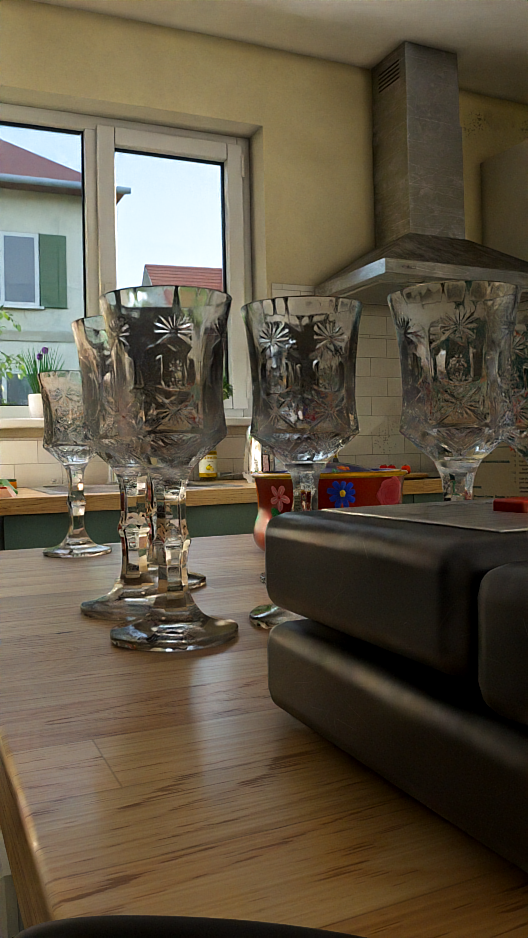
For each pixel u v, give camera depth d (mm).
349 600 219
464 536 185
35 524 1876
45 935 140
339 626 227
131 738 259
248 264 2891
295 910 158
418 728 189
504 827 161
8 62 2406
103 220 2642
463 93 3147
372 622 208
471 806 171
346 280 2636
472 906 157
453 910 156
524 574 159
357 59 2880
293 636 259
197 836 191
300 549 246
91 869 176
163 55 2617
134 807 207
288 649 257
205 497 2024
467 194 3156
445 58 2819
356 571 215
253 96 2757
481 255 2709
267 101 2780
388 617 200
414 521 223
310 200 2855
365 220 2954
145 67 2591
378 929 151
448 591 179
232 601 498
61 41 2474
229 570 629
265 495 708
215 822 198
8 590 555
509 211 3034
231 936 129
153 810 206
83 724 274
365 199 2953
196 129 2792
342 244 2912
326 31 2677
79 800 212
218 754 244
